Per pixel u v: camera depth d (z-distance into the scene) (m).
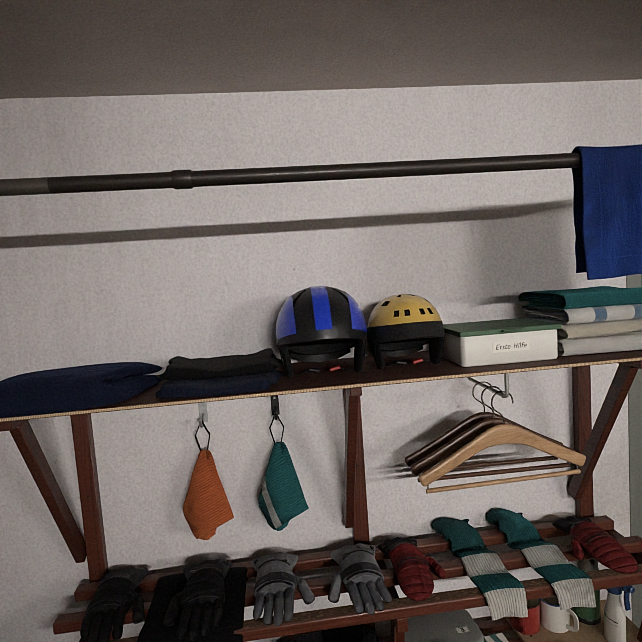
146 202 1.262
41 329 1.260
